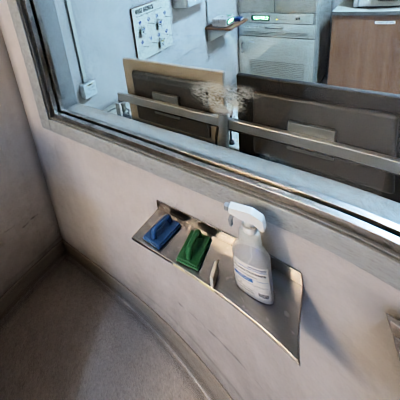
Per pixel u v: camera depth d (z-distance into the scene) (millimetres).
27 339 1535
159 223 1019
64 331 1528
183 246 971
